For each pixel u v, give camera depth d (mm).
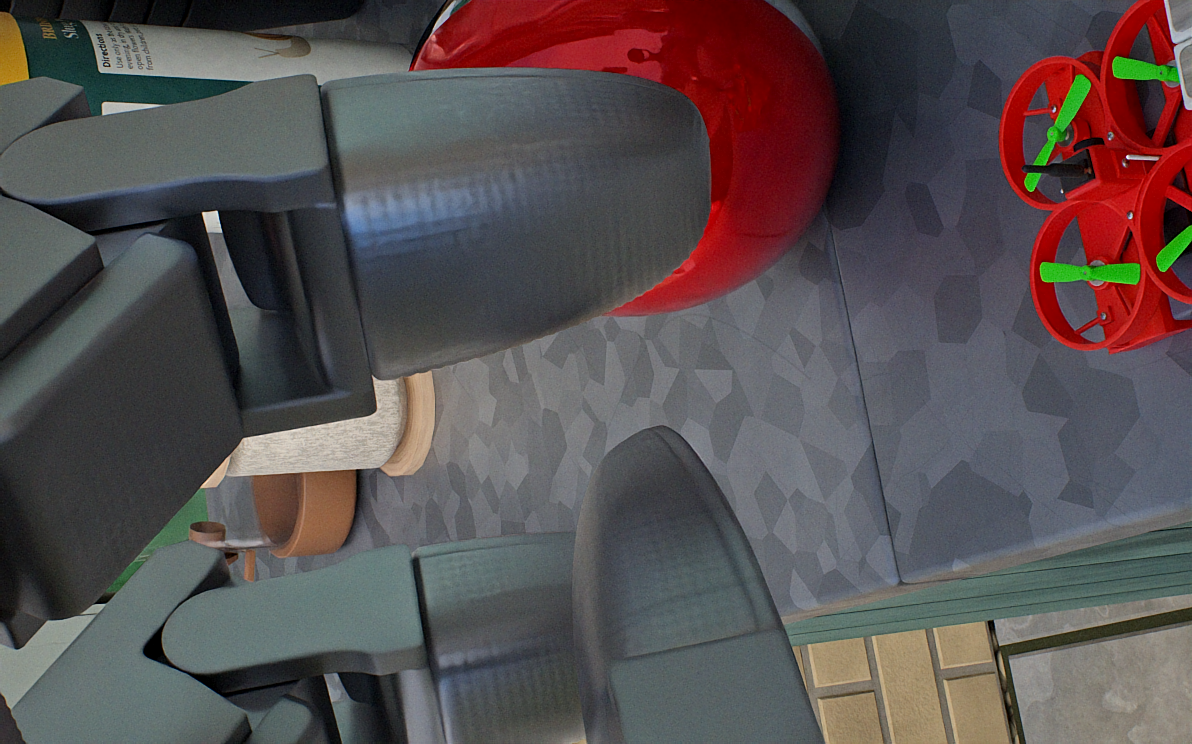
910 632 1696
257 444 731
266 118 142
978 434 474
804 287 538
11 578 130
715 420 581
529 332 151
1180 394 415
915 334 495
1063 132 419
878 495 512
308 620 178
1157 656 1566
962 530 481
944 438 486
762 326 557
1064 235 445
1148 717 1577
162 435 136
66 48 653
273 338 157
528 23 459
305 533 826
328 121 144
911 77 493
